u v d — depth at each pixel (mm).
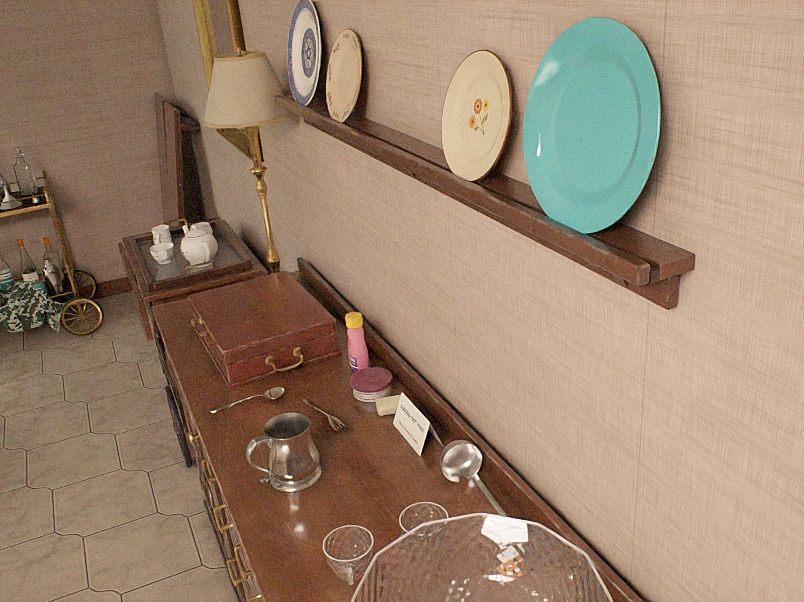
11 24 3777
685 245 842
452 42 1209
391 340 1853
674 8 769
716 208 786
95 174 4203
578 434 1155
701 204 805
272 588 1208
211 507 2276
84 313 3968
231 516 1375
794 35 652
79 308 3944
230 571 1804
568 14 927
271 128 2415
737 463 852
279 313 1897
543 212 996
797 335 731
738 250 773
